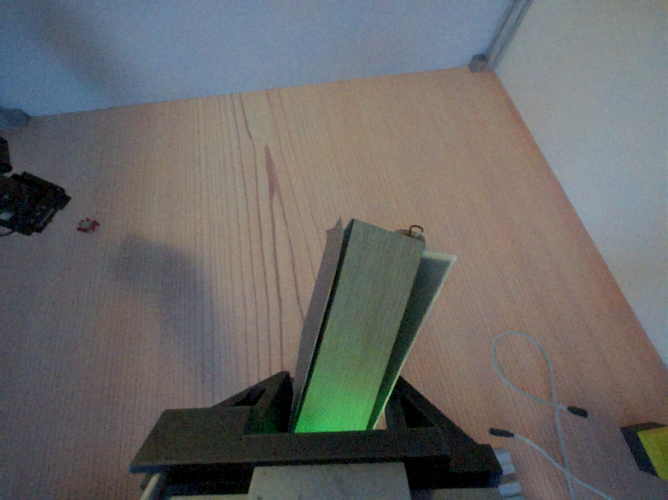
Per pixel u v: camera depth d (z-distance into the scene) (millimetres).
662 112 492
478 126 798
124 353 567
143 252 655
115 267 641
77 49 691
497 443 499
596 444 496
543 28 698
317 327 114
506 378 540
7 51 672
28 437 511
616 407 518
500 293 606
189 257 648
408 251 106
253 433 81
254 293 613
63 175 747
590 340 566
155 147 781
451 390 533
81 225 660
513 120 805
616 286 609
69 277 632
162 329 584
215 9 658
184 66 767
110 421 519
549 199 699
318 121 813
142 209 701
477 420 513
